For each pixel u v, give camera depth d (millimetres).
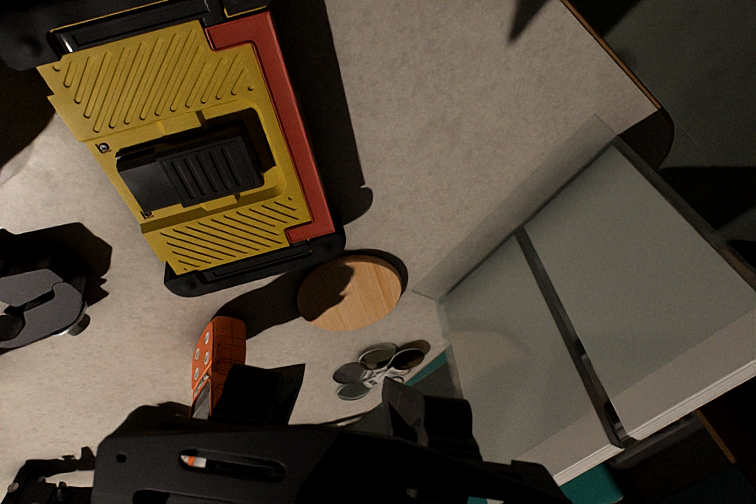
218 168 309
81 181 335
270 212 352
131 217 364
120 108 279
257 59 274
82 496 560
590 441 299
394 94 341
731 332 263
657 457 2204
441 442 179
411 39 317
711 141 1496
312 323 478
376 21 304
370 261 437
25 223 348
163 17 250
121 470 147
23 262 350
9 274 342
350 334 521
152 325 447
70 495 556
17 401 481
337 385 585
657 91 1321
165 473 148
